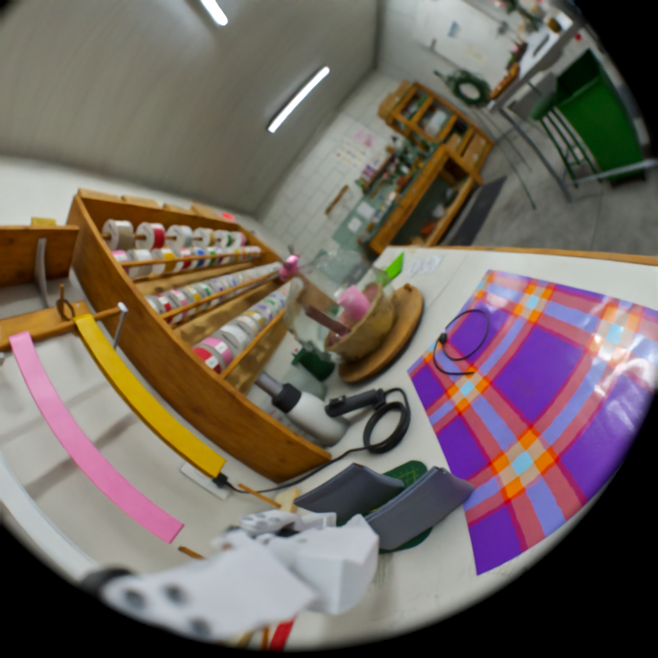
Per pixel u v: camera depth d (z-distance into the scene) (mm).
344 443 343
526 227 1070
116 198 672
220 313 854
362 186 3251
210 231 1107
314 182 3542
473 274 365
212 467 217
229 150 2142
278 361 855
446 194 3040
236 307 977
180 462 295
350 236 3491
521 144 1474
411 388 319
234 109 1728
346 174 3411
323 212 3556
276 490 341
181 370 376
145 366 404
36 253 295
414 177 2578
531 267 206
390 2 1317
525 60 322
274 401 394
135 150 1220
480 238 1736
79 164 884
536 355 130
